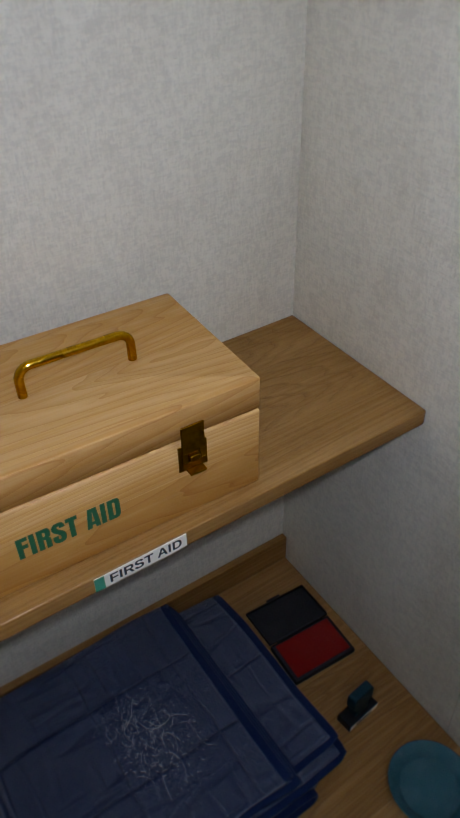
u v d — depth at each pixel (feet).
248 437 2.117
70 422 1.866
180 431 1.935
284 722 2.993
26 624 1.919
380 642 3.421
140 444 1.895
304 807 2.916
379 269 2.458
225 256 2.645
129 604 3.449
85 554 2.013
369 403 2.546
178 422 1.926
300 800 2.877
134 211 2.332
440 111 2.010
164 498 2.064
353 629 3.607
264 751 2.831
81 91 2.035
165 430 1.916
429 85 2.010
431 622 2.989
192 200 2.435
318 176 2.551
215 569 3.710
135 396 1.947
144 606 3.528
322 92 2.379
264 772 2.766
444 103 1.989
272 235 2.721
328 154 2.464
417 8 1.953
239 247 2.660
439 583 2.839
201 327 2.206
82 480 1.863
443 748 3.087
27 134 2.014
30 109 1.983
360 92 2.237
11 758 2.827
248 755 2.820
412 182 2.191
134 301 2.521
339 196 2.495
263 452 2.357
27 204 2.119
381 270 2.452
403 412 2.505
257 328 2.941
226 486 2.188
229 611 3.431
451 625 2.876
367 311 2.595
